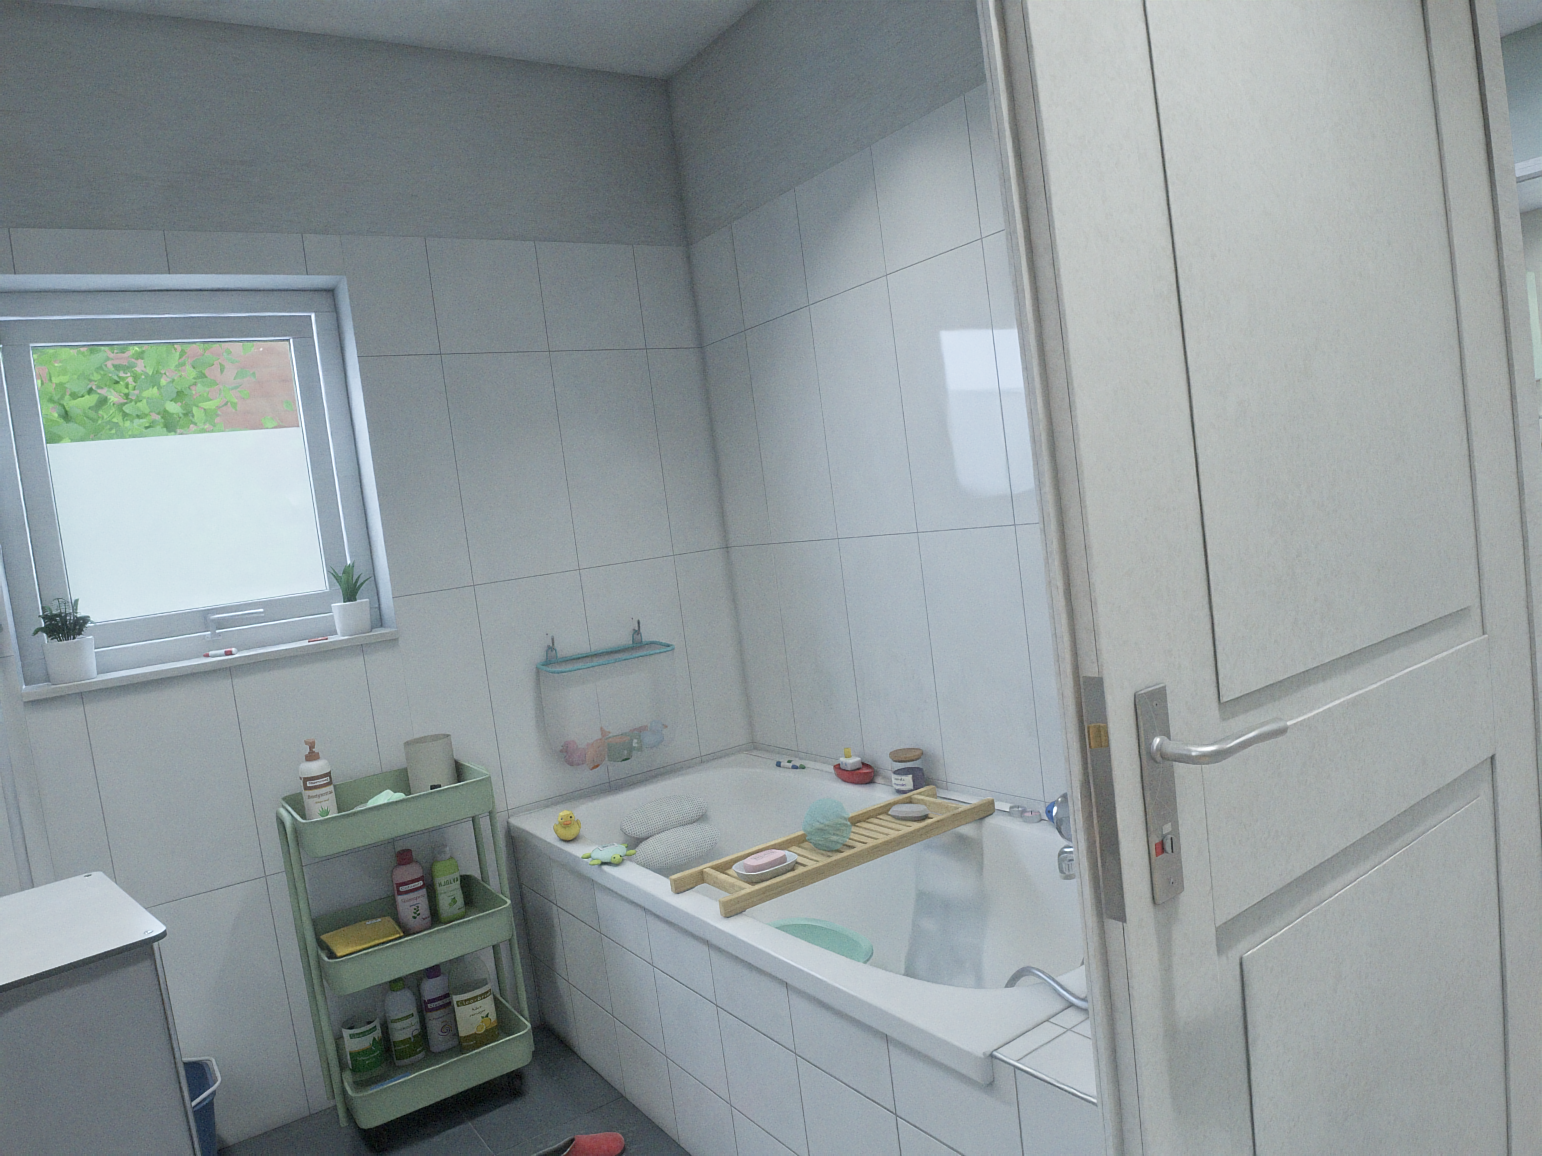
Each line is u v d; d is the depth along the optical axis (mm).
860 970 1566
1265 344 1007
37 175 2124
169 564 2410
